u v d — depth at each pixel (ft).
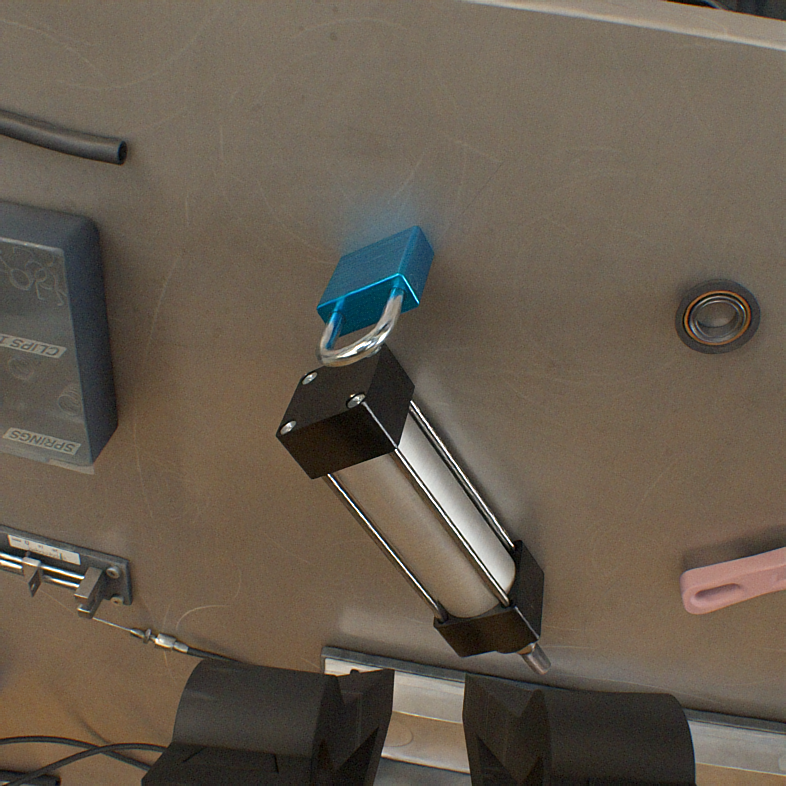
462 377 1.280
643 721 0.360
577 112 1.002
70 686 2.129
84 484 1.603
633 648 1.605
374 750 0.527
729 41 0.917
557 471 1.361
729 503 1.336
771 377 1.178
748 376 1.184
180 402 1.420
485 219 1.112
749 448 1.262
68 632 1.959
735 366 1.178
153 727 2.178
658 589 1.490
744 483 1.305
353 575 1.619
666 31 0.924
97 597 1.729
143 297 1.296
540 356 1.230
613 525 1.412
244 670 0.382
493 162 1.061
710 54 0.930
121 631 1.907
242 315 1.283
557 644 1.638
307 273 1.215
